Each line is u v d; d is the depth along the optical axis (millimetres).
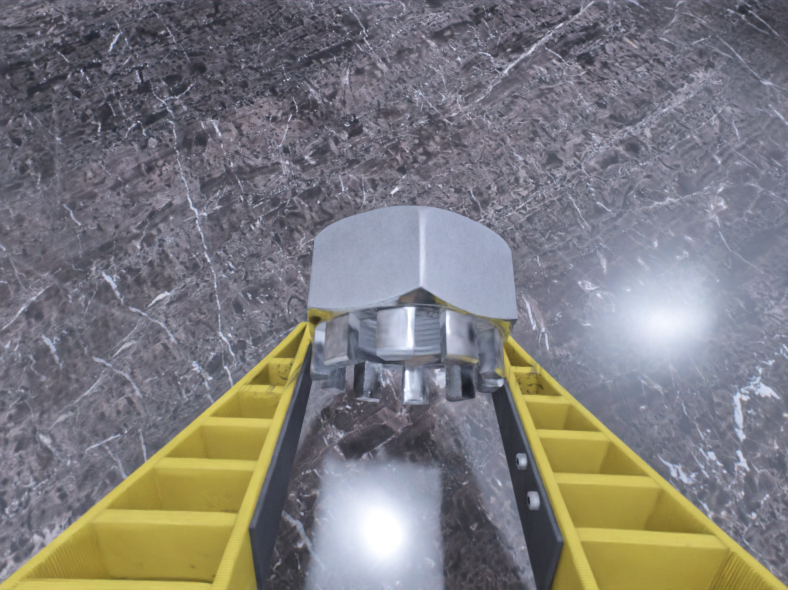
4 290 243
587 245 265
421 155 293
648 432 219
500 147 297
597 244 266
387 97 315
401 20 352
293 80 320
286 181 281
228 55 330
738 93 324
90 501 200
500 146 298
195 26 343
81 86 312
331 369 120
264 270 253
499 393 118
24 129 293
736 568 75
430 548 195
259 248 259
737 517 204
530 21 355
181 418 216
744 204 281
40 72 316
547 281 254
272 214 269
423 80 323
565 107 315
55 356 228
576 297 250
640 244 266
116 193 273
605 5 366
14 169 279
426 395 131
